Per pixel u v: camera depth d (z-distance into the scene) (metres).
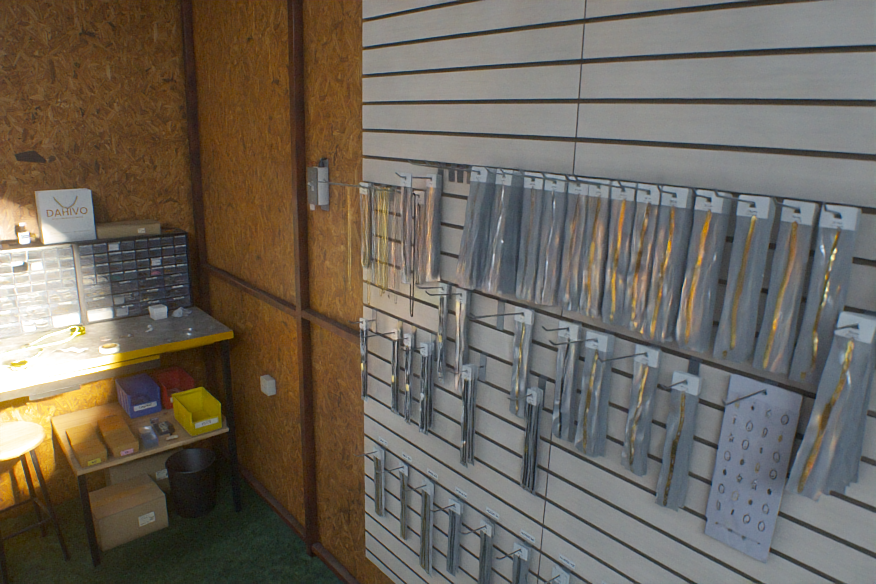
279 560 2.628
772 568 1.100
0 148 2.487
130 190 2.869
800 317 1.003
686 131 1.104
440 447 1.814
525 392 1.492
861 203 0.910
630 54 1.163
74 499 2.979
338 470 2.411
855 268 0.930
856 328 0.882
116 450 2.518
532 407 1.454
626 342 1.272
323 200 2.131
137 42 2.745
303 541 2.763
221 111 2.739
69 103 2.620
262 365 2.816
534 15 1.317
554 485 1.489
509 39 1.380
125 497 2.746
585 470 1.408
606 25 1.191
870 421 0.944
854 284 0.934
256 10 2.350
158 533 2.772
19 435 2.412
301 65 2.136
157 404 2.930
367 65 1.797
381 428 2.045
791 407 1.015
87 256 2.659
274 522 2.880
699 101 1.088
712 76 1.052
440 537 1.887
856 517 0.978
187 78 2.891
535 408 1.448
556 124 1.320
